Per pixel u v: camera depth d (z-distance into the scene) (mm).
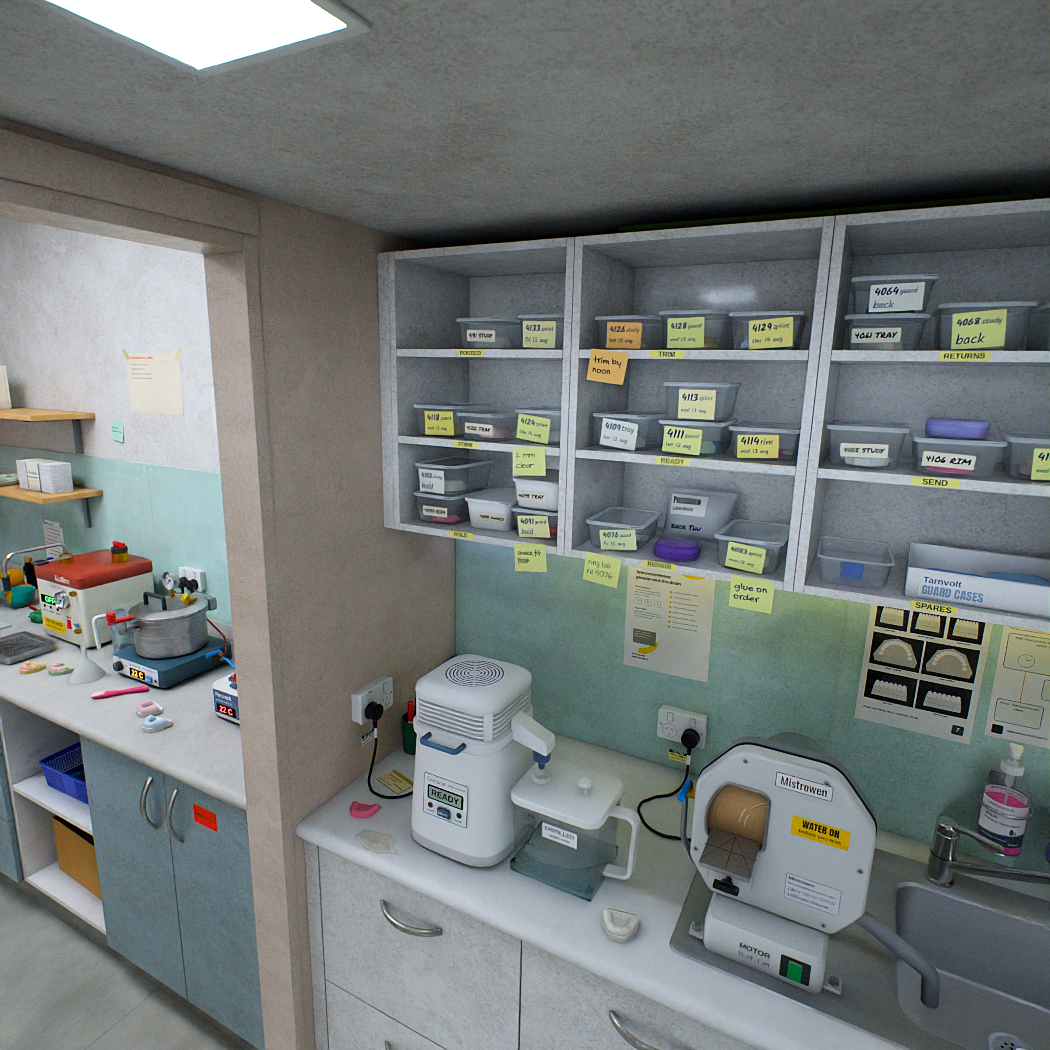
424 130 836
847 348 1313
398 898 1344
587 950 1133
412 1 545
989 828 1270
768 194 1095
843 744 1457
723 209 1200
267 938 1486
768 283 1358
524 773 1373
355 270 1391
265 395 1221
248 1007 1691
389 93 727
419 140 873
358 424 1454
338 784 1538
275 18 566
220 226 1091
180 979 1829
